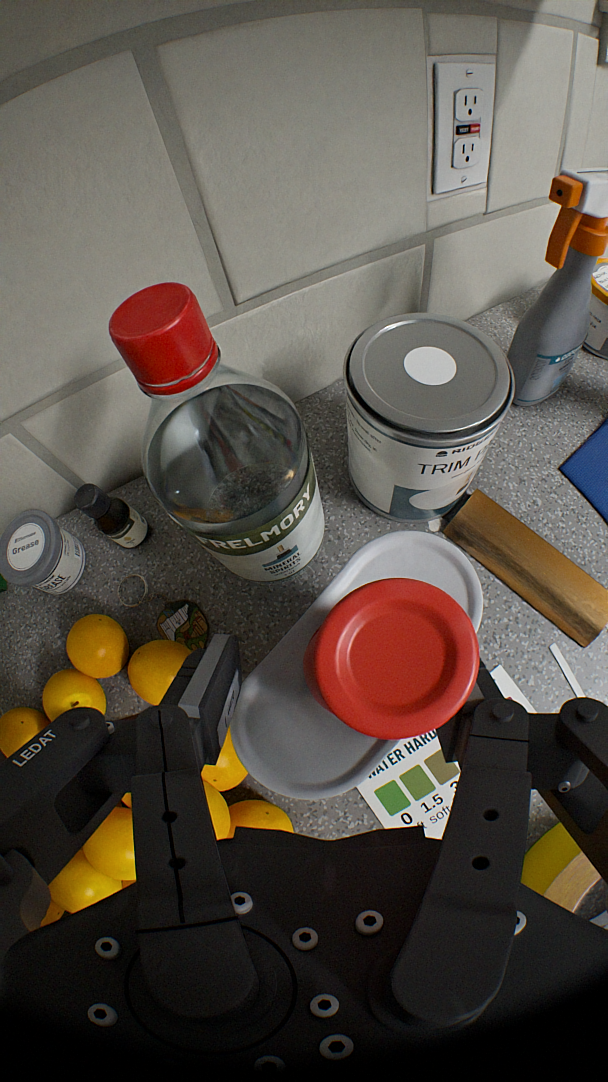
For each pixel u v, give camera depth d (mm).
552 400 332
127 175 193
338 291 330
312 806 180
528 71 219
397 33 177
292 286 307
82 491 270
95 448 335
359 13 162
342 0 154
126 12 125
